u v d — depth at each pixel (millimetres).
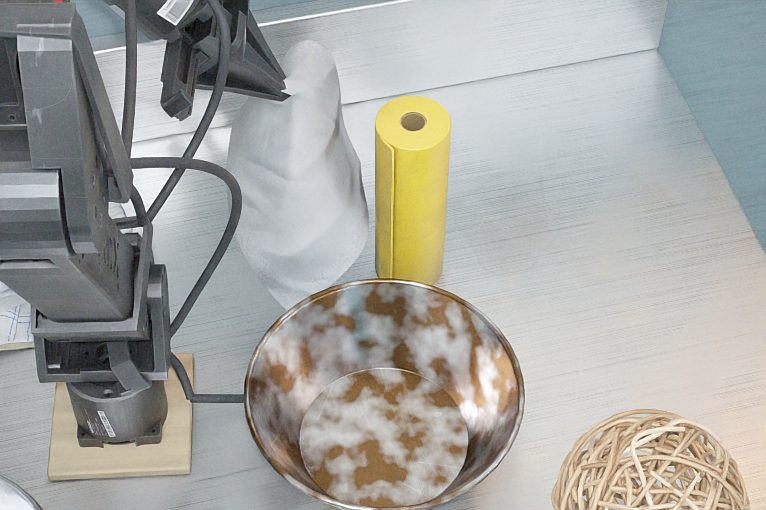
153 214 900
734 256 1101
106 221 697
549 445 998
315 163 980
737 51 1297
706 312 1069
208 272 928
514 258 1099
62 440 988
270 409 968
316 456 987
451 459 986
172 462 978
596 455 885
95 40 1096
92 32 1099
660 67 1226
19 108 655
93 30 1098
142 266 888
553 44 1203
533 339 1053
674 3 1232
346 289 1003
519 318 1064
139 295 884
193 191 1138
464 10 1150
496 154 1164
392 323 1017
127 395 941
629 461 863
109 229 807
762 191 1464
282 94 956
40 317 890
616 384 1029
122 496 972
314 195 985
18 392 1022
